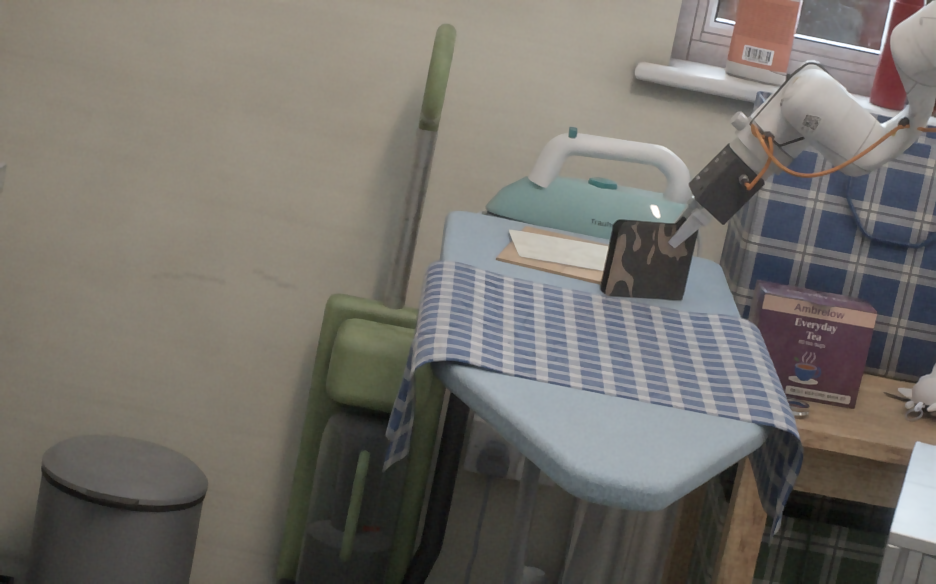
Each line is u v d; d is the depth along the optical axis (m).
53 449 3.677
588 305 2.965
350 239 3.803
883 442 3.090
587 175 3.773
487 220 3.344
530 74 3.741
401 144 3.769
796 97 2.914
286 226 3.801
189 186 3.791
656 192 3.470
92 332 3.845
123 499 3.567
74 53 3.749
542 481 3.817
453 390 2.573
